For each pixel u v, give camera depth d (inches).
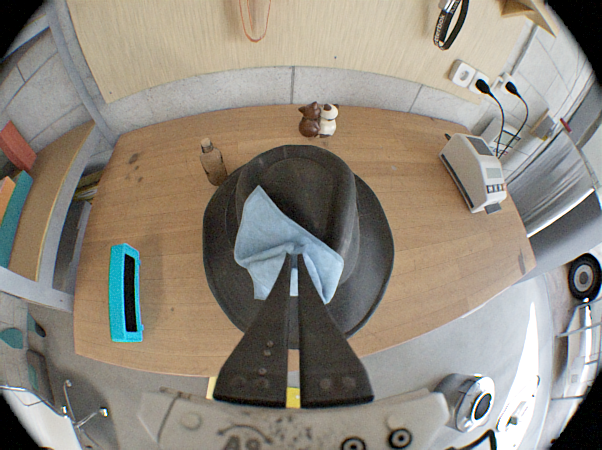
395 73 16.59
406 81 18.10
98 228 12.65
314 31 12.60
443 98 19.78
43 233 7.91
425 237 14.26
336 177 9.79
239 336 10.71
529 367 30.97
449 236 14.47
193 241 12.97
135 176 15.05
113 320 8.22
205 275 12.09
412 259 13.42
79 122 13.68
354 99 20.66
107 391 27.03
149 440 23.30
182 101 17.36
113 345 9.14
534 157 42.59
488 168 13.53
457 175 16.45
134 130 17.89
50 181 9.94
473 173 14.39
